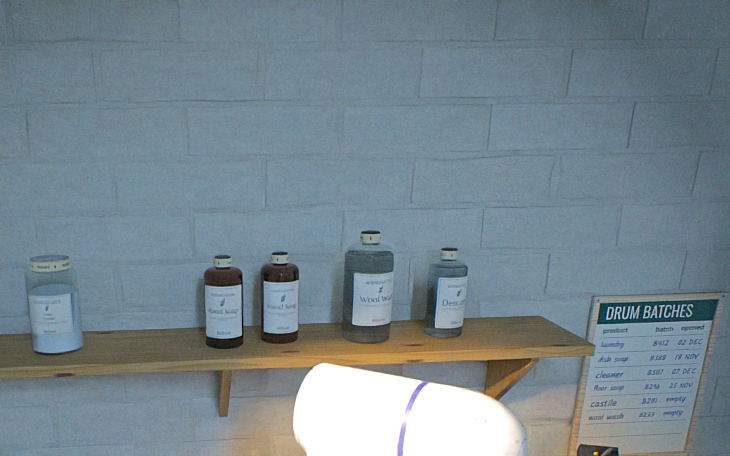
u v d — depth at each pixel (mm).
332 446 848
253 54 1326
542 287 1533
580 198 1471
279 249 1454
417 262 1487
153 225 1417
